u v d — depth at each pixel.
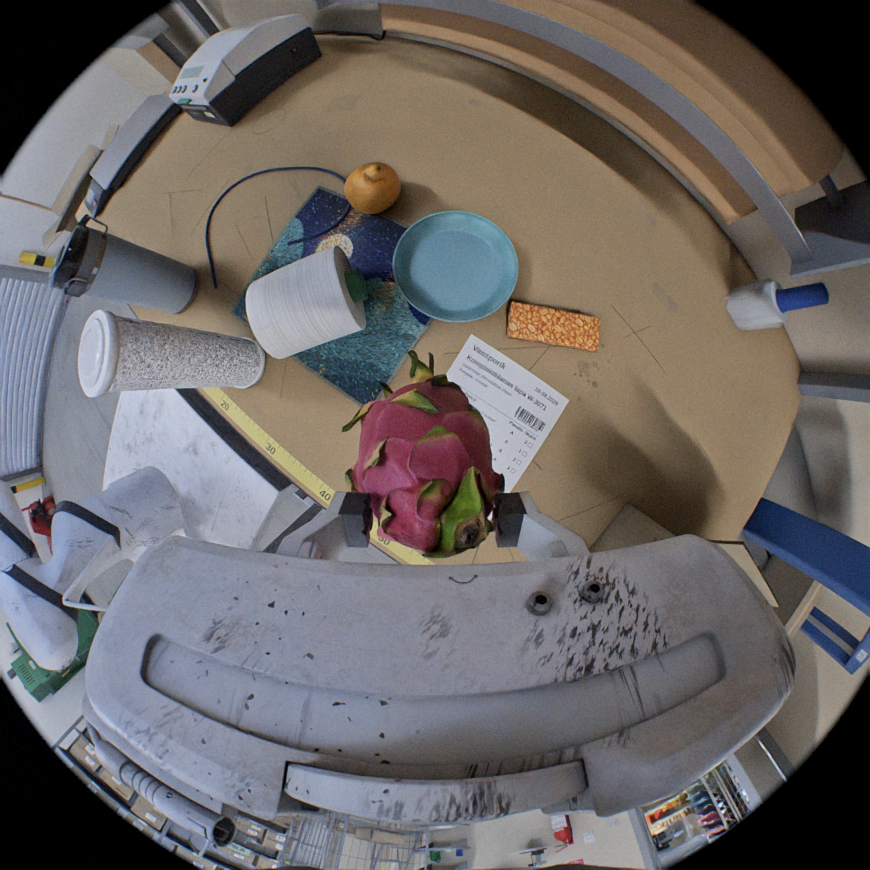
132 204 0.341
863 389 0.146
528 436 0.378
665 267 0.339
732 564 0.060
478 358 0.369
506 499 0.120
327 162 0.337
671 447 0.373
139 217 0.347
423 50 0.288
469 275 0.349
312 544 0.093
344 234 0.350
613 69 0.103
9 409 0.860
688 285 0.340
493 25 0.118
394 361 0.370
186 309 0.360
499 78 0.299
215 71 0.167
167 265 0.282
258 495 0.394
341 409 0.382
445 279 0.351
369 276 0.357
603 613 0.060
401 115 0.321
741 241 0.300
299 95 0.311
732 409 0.360
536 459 0.382
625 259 0.342
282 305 0.268
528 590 0.069
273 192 0.344
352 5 0.178
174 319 0.374
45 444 1.466
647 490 0.382
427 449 0.123
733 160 0.101
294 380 0.380
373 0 0.091
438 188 0.340
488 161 0.331
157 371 0.195
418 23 0.139
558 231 0.342
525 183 0.334
